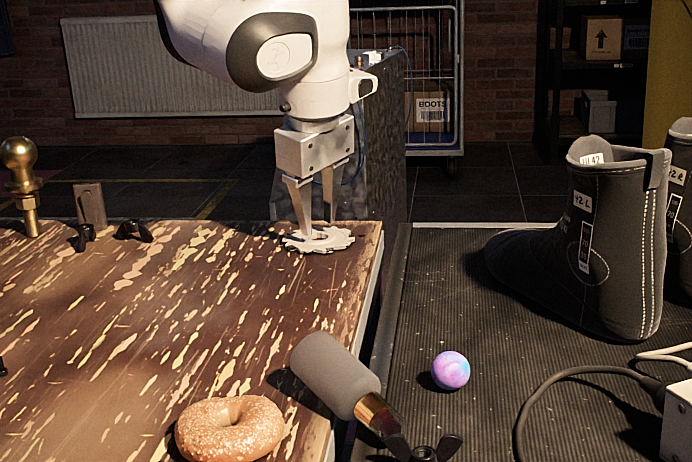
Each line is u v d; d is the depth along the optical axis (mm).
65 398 738
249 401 675
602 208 766
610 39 3896
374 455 655
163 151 4864
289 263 1025
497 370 773
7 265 1058
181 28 888
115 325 877
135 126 4999
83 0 4759
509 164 4281
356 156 2310
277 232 1136
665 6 3090
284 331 847
